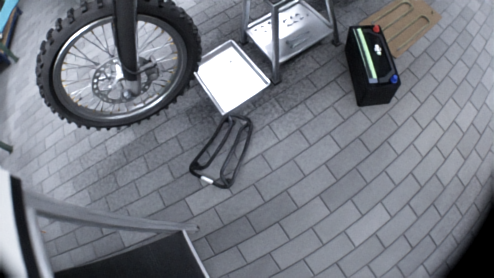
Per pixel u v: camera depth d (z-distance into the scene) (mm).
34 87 1751
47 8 2463
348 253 800
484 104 896
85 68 1681
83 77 1637
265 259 869
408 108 1041
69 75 1697
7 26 2322
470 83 984
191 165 1096
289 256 854
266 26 1355
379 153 981
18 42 2287
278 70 1219
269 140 1141
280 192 1010
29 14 2589
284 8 1377
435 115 980
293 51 1213
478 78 977
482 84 956
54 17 2264
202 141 1214
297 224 920
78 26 707
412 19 1286
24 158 1397
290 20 1342
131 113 1161
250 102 1262
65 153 1342
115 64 900
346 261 780
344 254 799
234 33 1517
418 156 914
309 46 1221
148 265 741
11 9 511
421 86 1074
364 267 742
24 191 282
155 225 668
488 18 1133
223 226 985
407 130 990
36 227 261
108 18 757
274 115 1198
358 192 926
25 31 2363
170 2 869
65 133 1422
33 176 1303
